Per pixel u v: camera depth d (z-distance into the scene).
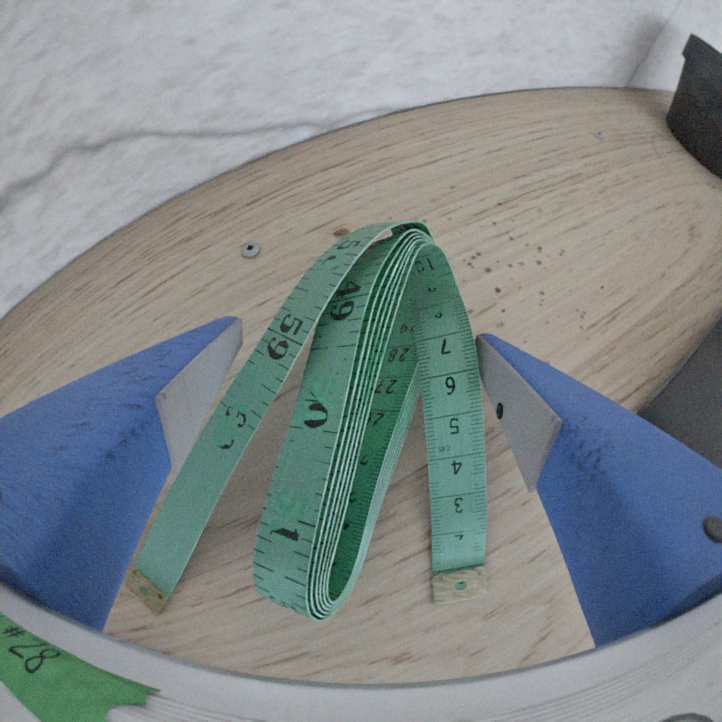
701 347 0.105
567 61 0.157
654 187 0.145
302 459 0.079
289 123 0.141
